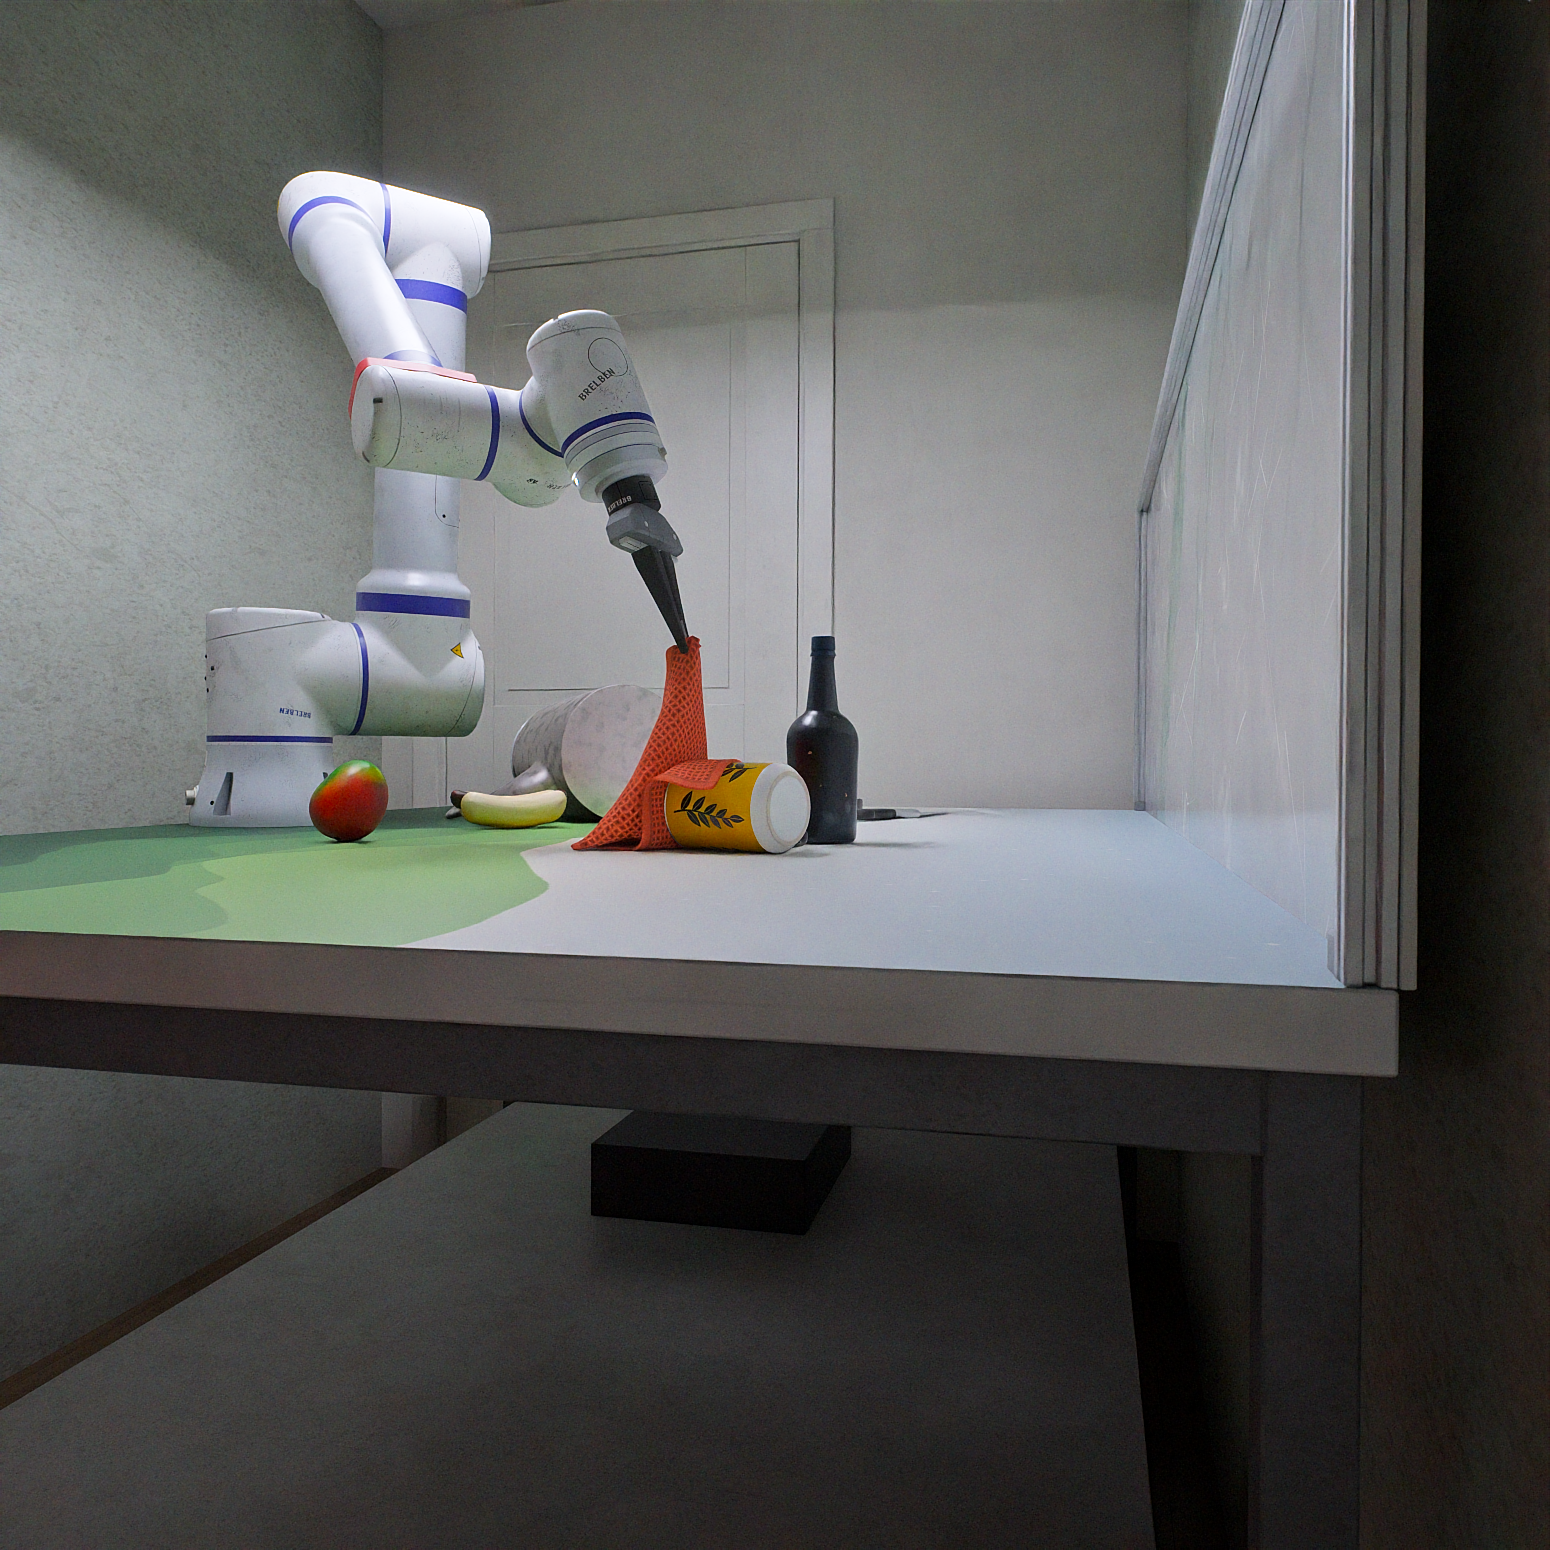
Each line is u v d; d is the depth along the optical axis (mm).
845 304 2551
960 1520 1147
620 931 625
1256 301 873
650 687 2669
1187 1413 1776
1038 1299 1621
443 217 1674
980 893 817
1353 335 474
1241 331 954
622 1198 1900
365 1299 1611
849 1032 522
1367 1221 743
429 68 2777
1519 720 483
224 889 819
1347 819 476
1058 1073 512
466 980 562
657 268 2653
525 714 2739
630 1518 1147
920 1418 1325
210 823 1580
